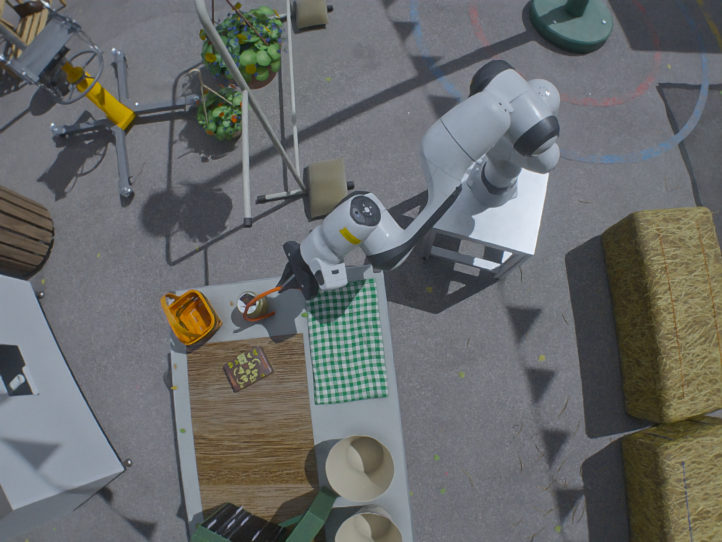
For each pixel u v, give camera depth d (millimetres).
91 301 2024
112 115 2051
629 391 1608
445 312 1844
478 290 1849
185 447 1144
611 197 1873
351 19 2222
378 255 857
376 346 1151
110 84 2318
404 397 1787
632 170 1889
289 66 1995
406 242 843
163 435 1847
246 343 1187
